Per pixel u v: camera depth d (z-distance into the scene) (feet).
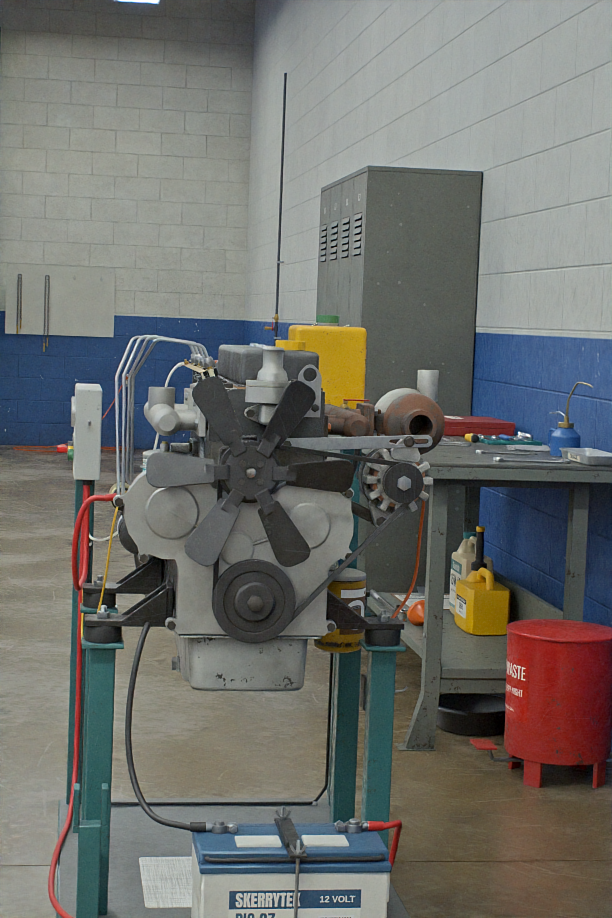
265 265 45.350
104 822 8.878
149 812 9.102
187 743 15.836
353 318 22.233
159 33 49.309
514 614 17.917
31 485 38.525
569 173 17.994
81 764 11.648
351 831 9.117
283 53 42.688
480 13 22.133
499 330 20.706
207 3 49.434
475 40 22.364
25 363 49.557
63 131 49.152
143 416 50.184
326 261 24.684
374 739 9.723
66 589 24.323
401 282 21.676
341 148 33.158
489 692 15.994
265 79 46.507
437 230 21.686
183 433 50.398
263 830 9.109
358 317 21.854
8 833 12.930
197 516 9.185
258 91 48.172
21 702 17.236
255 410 9.292
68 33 48.939
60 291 49.464
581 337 17.413
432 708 15.913
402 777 14.942
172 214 49.803
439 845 13.038
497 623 17.623
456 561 18.688
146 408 10.294
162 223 49.784
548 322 18.616
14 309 49.319
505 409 20.323
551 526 18.292
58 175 49.237
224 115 49.777
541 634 14.704
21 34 48.753
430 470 15.379
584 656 14.611
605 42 16.912
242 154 49.949
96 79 49.162
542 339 18.831
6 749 15.381
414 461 9.377
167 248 49.866
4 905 11.376
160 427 9.416
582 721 14.671
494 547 20.664
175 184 49.742
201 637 9.254
